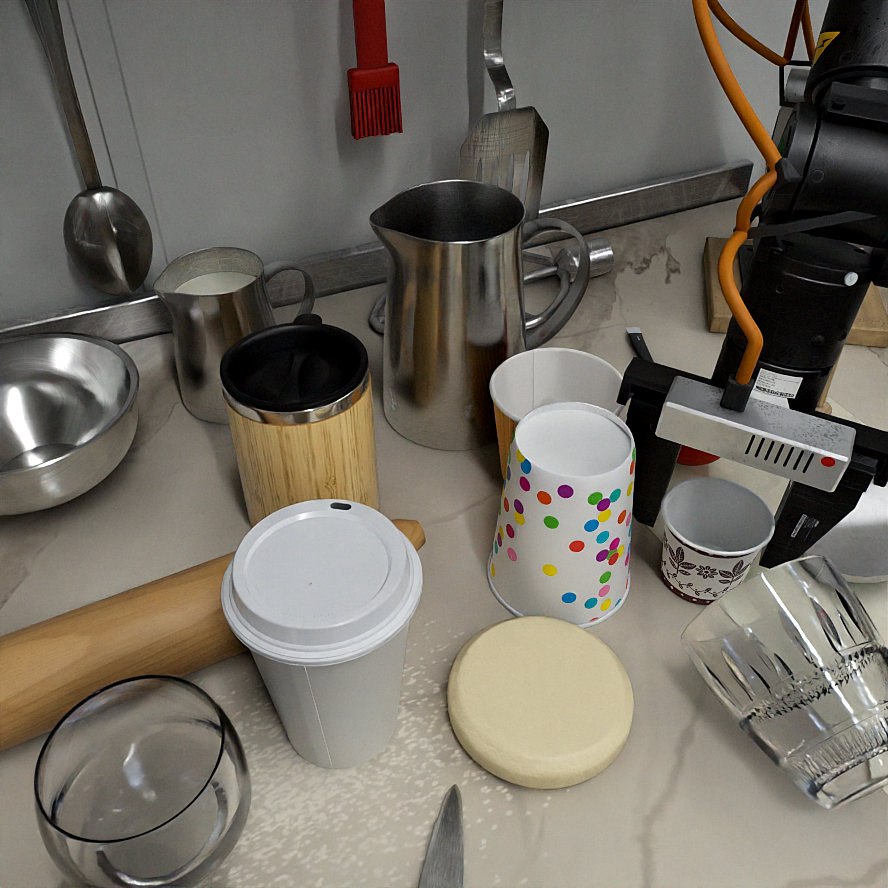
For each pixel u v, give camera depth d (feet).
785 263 1.425
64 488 1.849
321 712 1.363
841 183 1.331
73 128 2.043
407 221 2.049
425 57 2.452
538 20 2.529
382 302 2.613
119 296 2.488
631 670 1.662
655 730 1.567
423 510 1.988
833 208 1.355
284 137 2.417
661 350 2.462
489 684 1.548
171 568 1.863
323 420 1.666
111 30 2.094
